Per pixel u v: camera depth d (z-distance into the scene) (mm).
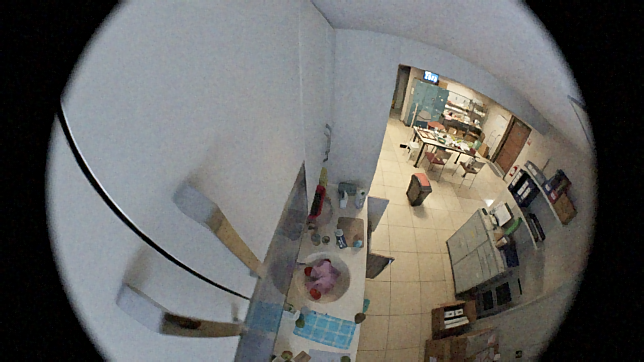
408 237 2296
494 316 741
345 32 768
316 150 743
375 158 1471
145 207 72
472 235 1564
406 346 1195
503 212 1261
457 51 533
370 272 1615
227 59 120
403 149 4105
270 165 290
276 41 198
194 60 83
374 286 1811
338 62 940
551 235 478
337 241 1348
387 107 1114
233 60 129
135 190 63
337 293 1165
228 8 81
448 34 339
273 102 253
